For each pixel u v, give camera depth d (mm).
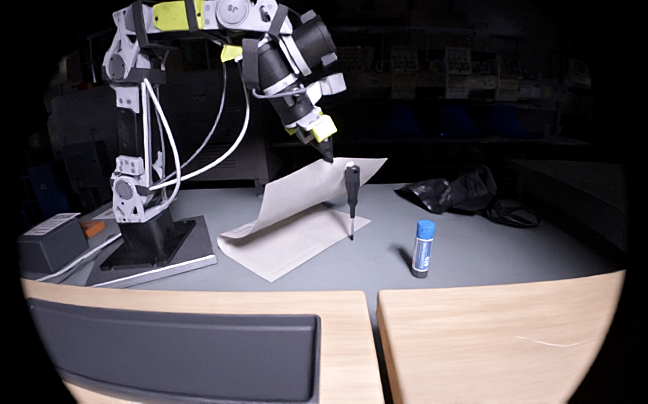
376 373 152
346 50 2264
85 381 126
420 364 155
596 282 204
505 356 153
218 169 2074
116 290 227
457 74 2247
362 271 446
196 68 2874
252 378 147
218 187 2966
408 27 2243
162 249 477
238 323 183
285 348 167
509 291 208
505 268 432
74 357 152
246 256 501
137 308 206
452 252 488
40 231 460
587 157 3739
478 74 2270
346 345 171
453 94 2325
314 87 392
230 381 145
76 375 128
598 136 3707
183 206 772
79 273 456
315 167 440
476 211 641
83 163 1952
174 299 217
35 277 435
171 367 153
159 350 164
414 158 2933
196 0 310
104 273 421
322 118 343
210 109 1878
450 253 485
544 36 5924
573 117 3943
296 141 2125
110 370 147
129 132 392
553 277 398
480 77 2269
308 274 444
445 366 152
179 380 145
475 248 497
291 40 324
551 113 2645
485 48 3921
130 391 125
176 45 399
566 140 2122
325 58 348
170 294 223
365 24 5932
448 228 579
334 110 2329
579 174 680
